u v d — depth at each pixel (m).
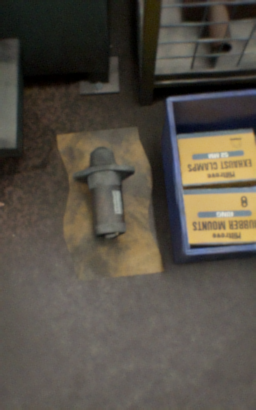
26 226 0.936
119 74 1.024
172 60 0.907
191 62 0.904
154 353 0.866
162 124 0.989
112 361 0.863
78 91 1.015
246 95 0.766
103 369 0.860
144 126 0.989
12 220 0.940
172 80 0.894
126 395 0.847
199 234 0.832
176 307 0.887
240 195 0.850
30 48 0.844
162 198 0.945
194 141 0.880
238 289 0.893
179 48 0.913
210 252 0.695
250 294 0.890
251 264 0.905
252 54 0.906
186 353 0.864
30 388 0.854
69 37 0.815
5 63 0.795
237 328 0.874
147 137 0.982
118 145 0.972
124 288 0.899
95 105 1.005
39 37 0.810
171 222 0.894
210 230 0.834
